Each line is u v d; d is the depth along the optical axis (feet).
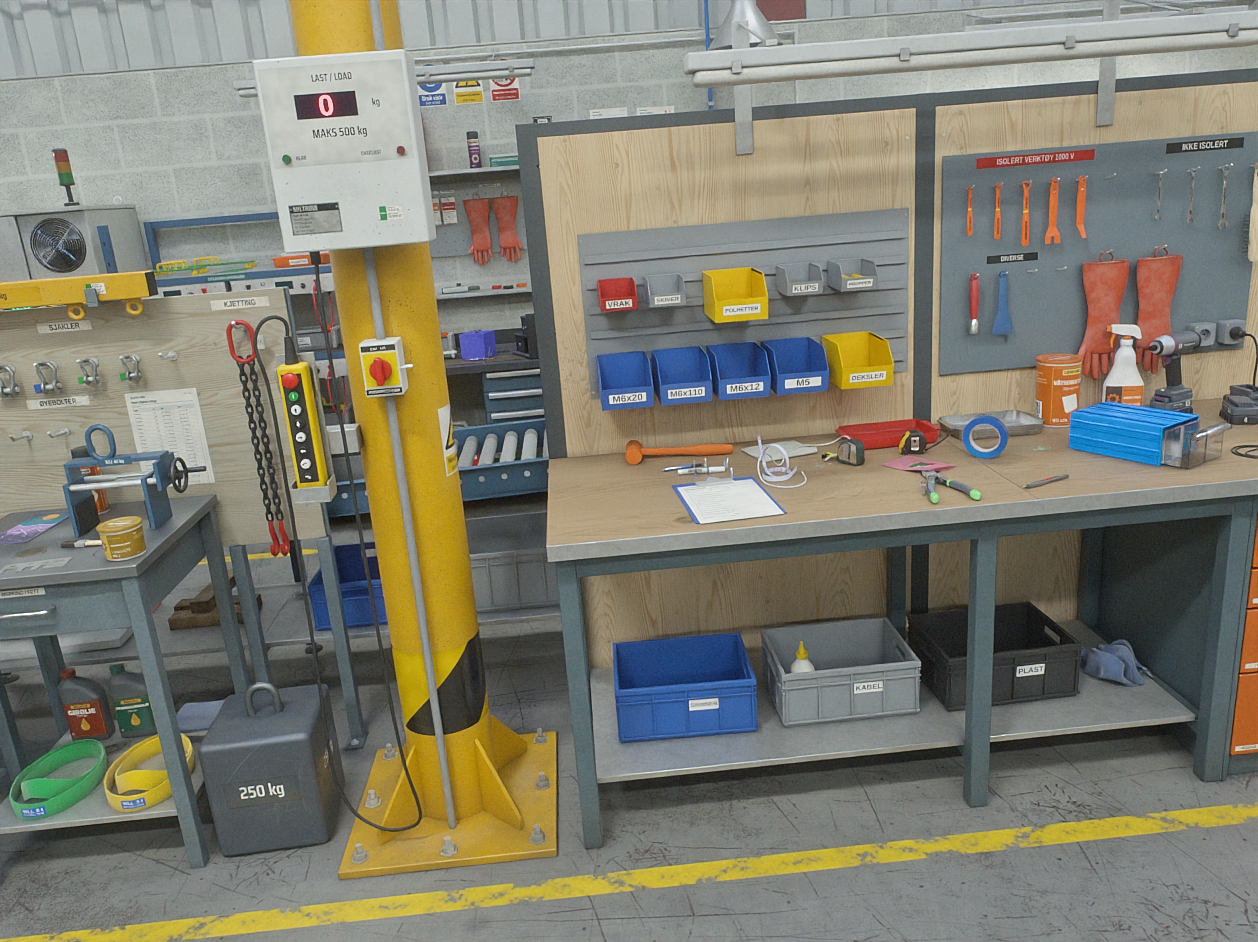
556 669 11.565
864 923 7.303
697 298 9.393
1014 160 9.223
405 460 7.809
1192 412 9.537
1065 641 9.125
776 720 9.057
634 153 9.026
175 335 9.113
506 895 7.893
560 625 12.730
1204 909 7.177
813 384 8.977
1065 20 15.909
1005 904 7.378
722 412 9.781
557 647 12.122
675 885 7.853
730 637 9.635
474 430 11.864
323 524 9.726
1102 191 9.362
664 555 7.645
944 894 7.528
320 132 6.647
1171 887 7.415
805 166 9.160
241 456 9.478
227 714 8.814
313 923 7.754
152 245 17.188
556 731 10.236
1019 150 9.203
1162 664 9.326
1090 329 9.617
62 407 9.232
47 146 16.835
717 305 8.698
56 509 9.401
